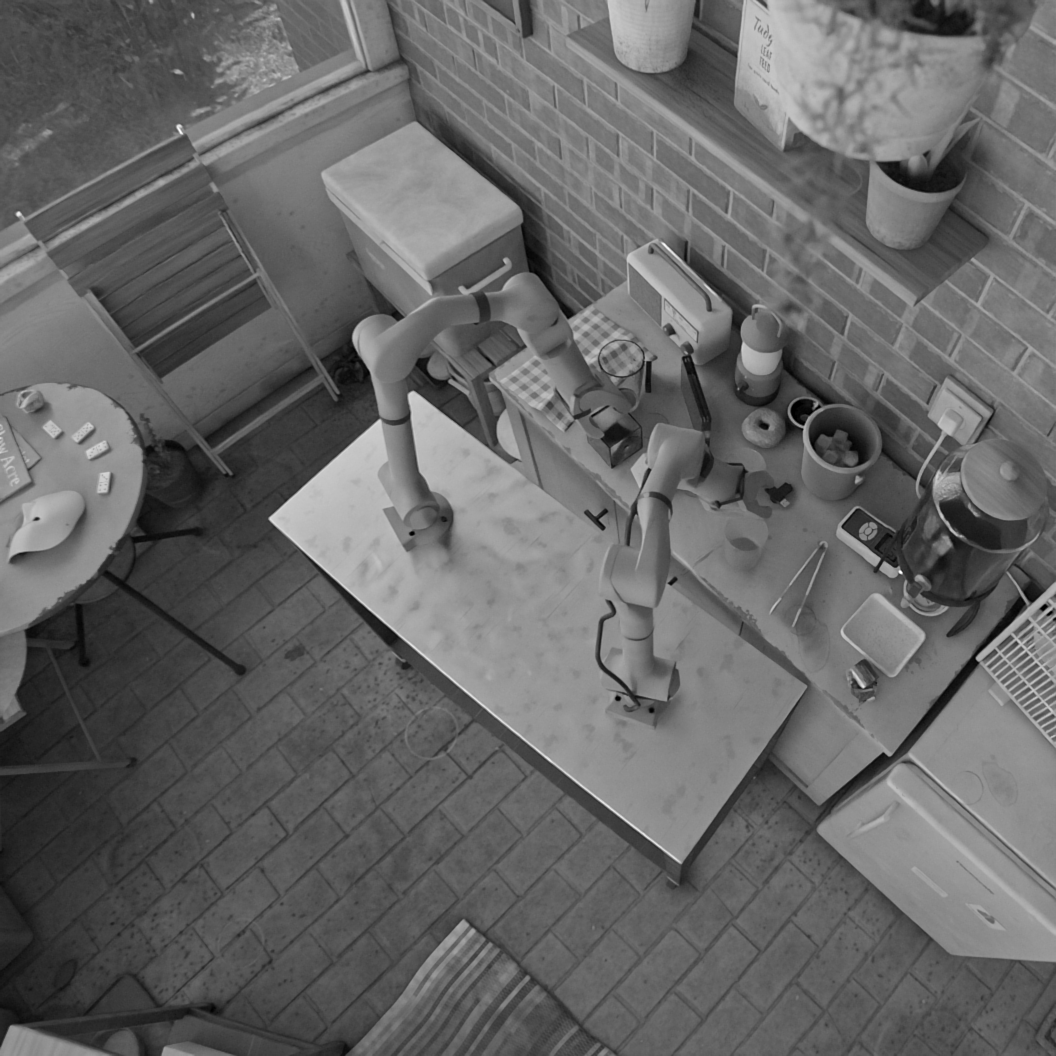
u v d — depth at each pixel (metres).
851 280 1.422
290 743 1.980
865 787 1.753
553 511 1.490
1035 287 1.157
